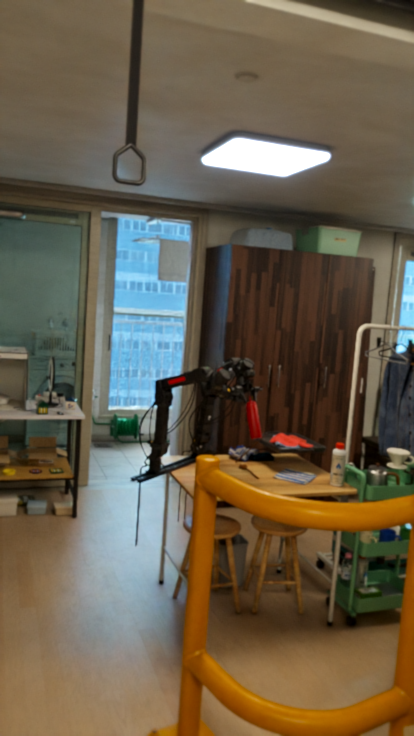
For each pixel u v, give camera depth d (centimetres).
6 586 321.7
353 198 403.8
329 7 111.8
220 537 297.1
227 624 299.7
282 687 253.7
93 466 550.1
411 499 181.9
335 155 292.0
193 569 203.3
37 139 302.5
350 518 169.2
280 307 453.2
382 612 322.5
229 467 319.2
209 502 200.2
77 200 451.6
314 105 221.0
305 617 311.7
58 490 478.1
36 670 253.4
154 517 435.7
